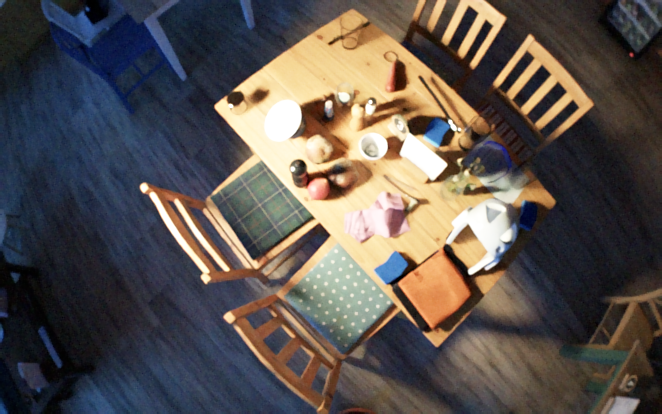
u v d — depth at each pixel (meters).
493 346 1.826
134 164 2.090
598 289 1.874
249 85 1.357
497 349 1.821
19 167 2.114
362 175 1.270
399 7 2.352
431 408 1.755
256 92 1.349
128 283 1.923
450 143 1.297
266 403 1.775
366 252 1.211
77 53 1.561
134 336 1.851
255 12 2.348
